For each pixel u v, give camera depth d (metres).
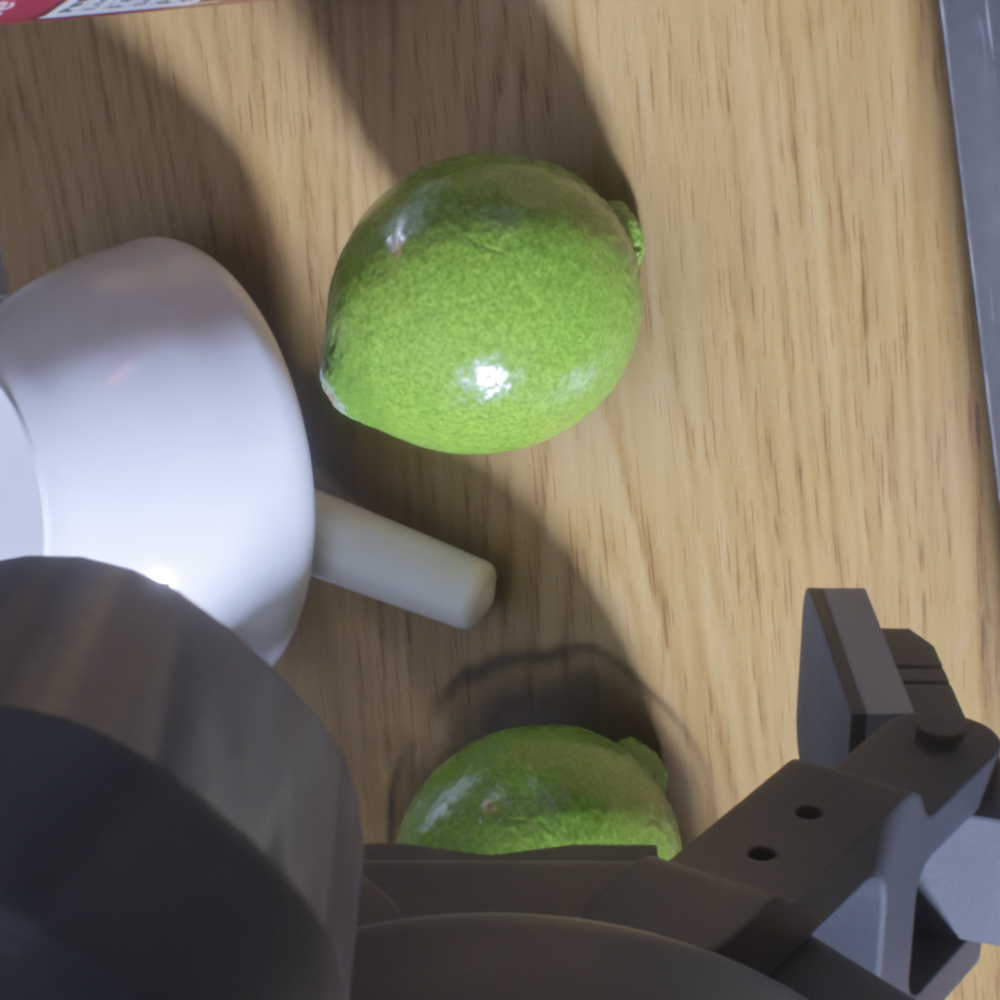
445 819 0.428
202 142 0.494
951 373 0.402
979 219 0.368
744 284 0.422
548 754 0.433
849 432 0.416
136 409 0.447
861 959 0.215
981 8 0.361
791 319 0.418
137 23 0.498
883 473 0.414
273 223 0.488
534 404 0.405
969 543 0.407
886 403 0.411
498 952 0.147
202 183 0.497
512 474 0.465
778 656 0.437
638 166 0.430
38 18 0.400
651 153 0.428
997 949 0.423
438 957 0.146
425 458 0.477
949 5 0.363
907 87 0.394
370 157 0.468
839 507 0.421
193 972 0.083
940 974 0.229
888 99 0.397
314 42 0.470
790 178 0.412
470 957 0.146
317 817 0.093
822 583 0.427
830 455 0.420
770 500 0.430
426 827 0.431
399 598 0.467
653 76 0.424
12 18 0.392
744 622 0.439
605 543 0.455
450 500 0.476
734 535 0.436
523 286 0.396
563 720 0.471
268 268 0.491
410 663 0.493
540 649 0.471
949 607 0.412
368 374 0.406
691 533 0.442
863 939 0.214
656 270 0.433
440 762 0.494
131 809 0.083
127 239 0.515
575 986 0.144
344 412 0.414
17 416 0.449
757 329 0.423
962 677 0.414
